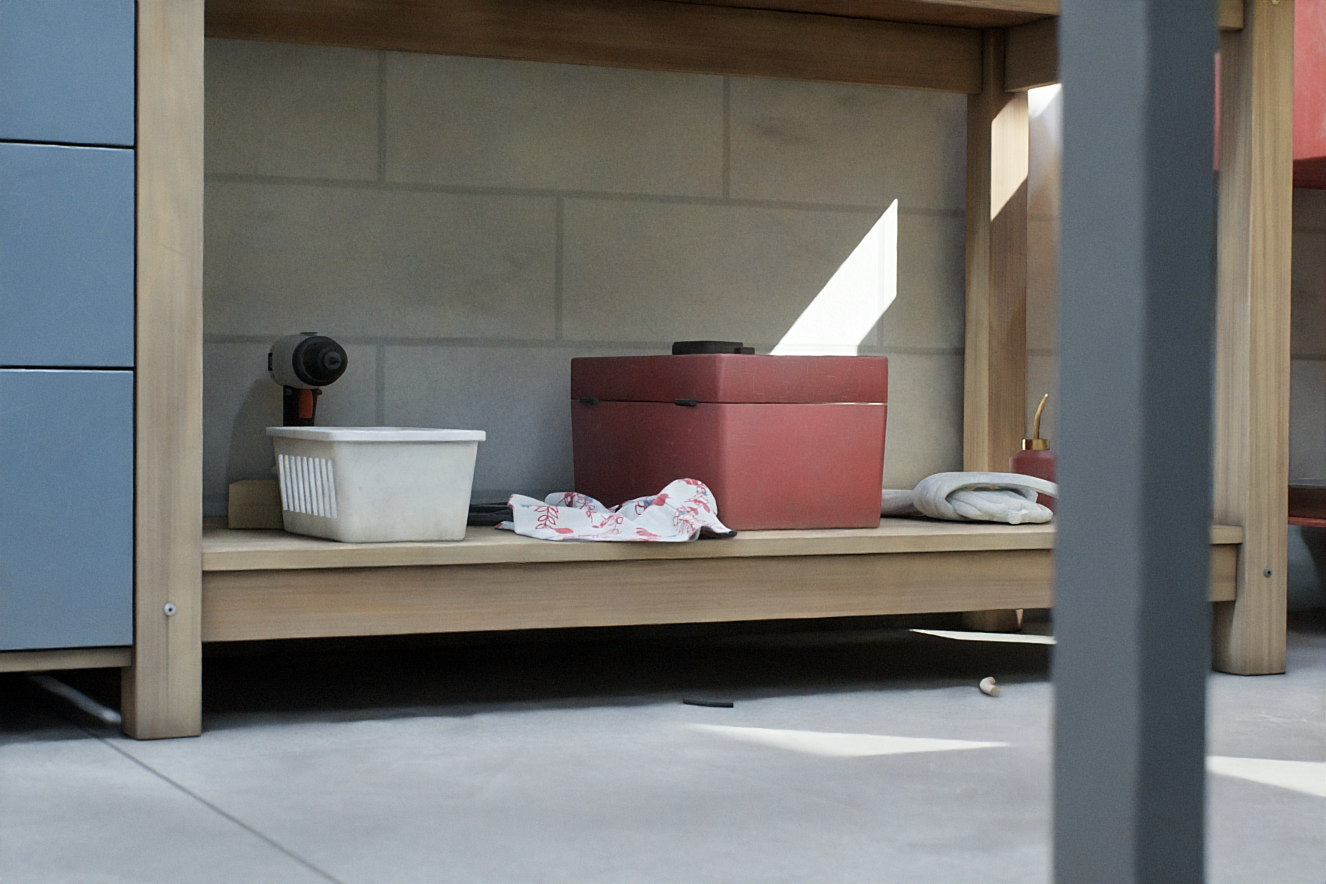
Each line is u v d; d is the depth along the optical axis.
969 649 3.108
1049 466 3.061
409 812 1.875
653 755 2.180
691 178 3.222
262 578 2.310
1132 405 0.961
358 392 3.019
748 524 2.670
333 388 3.004
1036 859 1.706
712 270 3.239
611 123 3.167
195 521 2.262
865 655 3.027
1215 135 0.971
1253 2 2.815
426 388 3.060
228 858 1.686
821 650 3.081
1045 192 3.480
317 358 2.694
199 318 2.259
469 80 3.076
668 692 2.638
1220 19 2.813
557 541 2.457
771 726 2.375
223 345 2.940
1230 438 2.853
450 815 1.864
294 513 2.544
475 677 2.762
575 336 3.151
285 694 2.594
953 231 3.410
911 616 3.393
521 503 2.613
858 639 3.223
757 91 3.264
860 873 1.651
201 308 2.260
